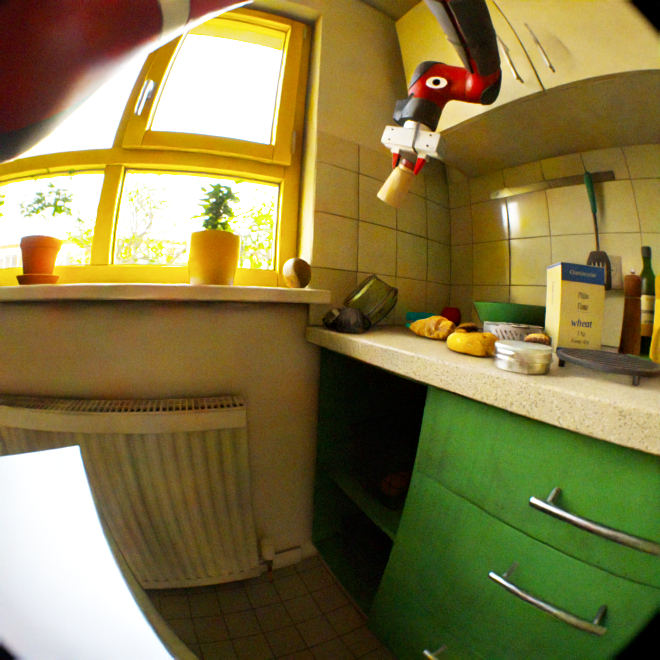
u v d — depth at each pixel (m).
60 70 0.057
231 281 0.551
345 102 0.691
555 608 0.087
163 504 0.468
